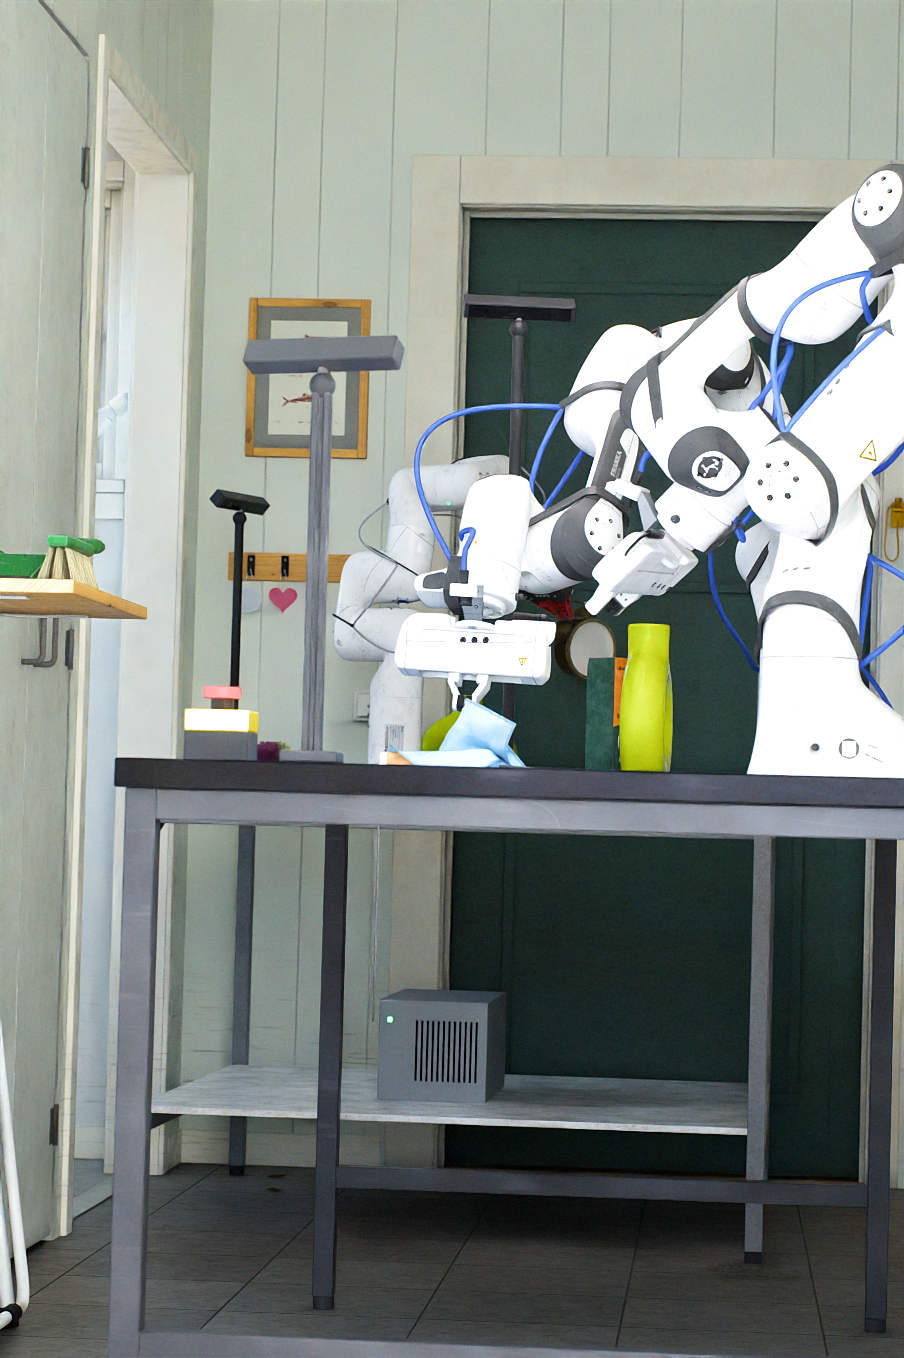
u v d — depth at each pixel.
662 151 6.880
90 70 5.662
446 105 6.922
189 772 3.305
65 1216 5.639
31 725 5.308
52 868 5.503
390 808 3.295
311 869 6.873
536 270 6.956
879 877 4.834
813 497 3.609
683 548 4.046
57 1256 5.380
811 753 3.645
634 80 6.891
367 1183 4.882
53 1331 4.612
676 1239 5.819
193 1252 5.474
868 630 6.864
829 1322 4.894
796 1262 5.557
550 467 6.935
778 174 6.845
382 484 6.898
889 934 4.829
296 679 6.894
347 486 6.903
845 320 3.799
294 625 6.899
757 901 5.549
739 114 6.870
